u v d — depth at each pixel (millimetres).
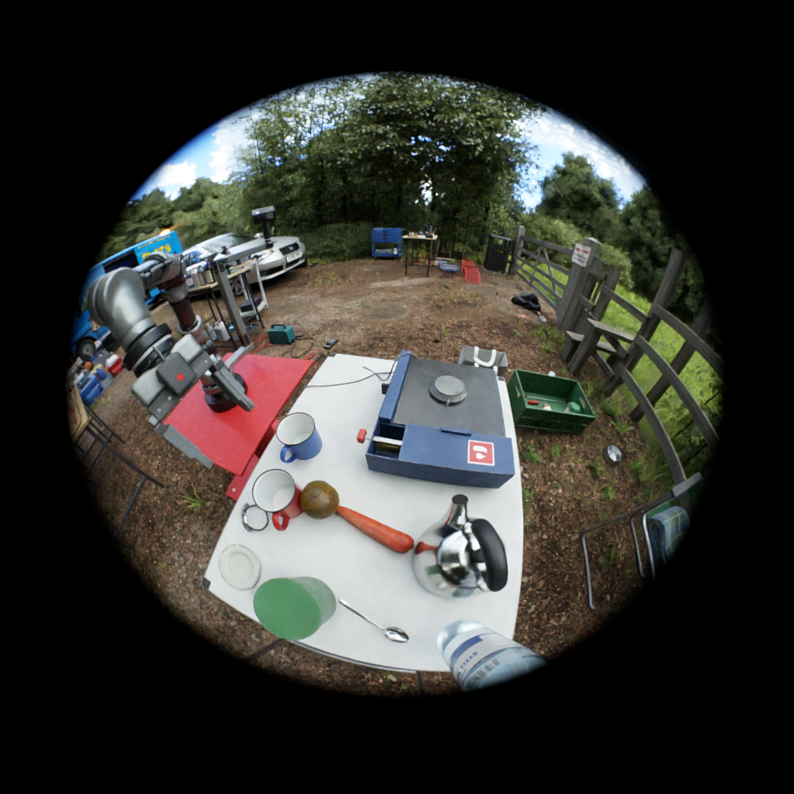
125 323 100
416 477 410
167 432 146
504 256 4492
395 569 290
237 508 344
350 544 323
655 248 5088
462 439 396
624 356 1296
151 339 124
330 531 339
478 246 6316
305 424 480
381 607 235
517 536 321
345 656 153
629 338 1309
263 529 319
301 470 431
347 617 216
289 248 3441
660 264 5615
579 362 1673
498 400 495
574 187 5718
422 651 166
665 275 703
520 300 2995
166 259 194
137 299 110
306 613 163
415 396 503
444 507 380
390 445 418
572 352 1854
